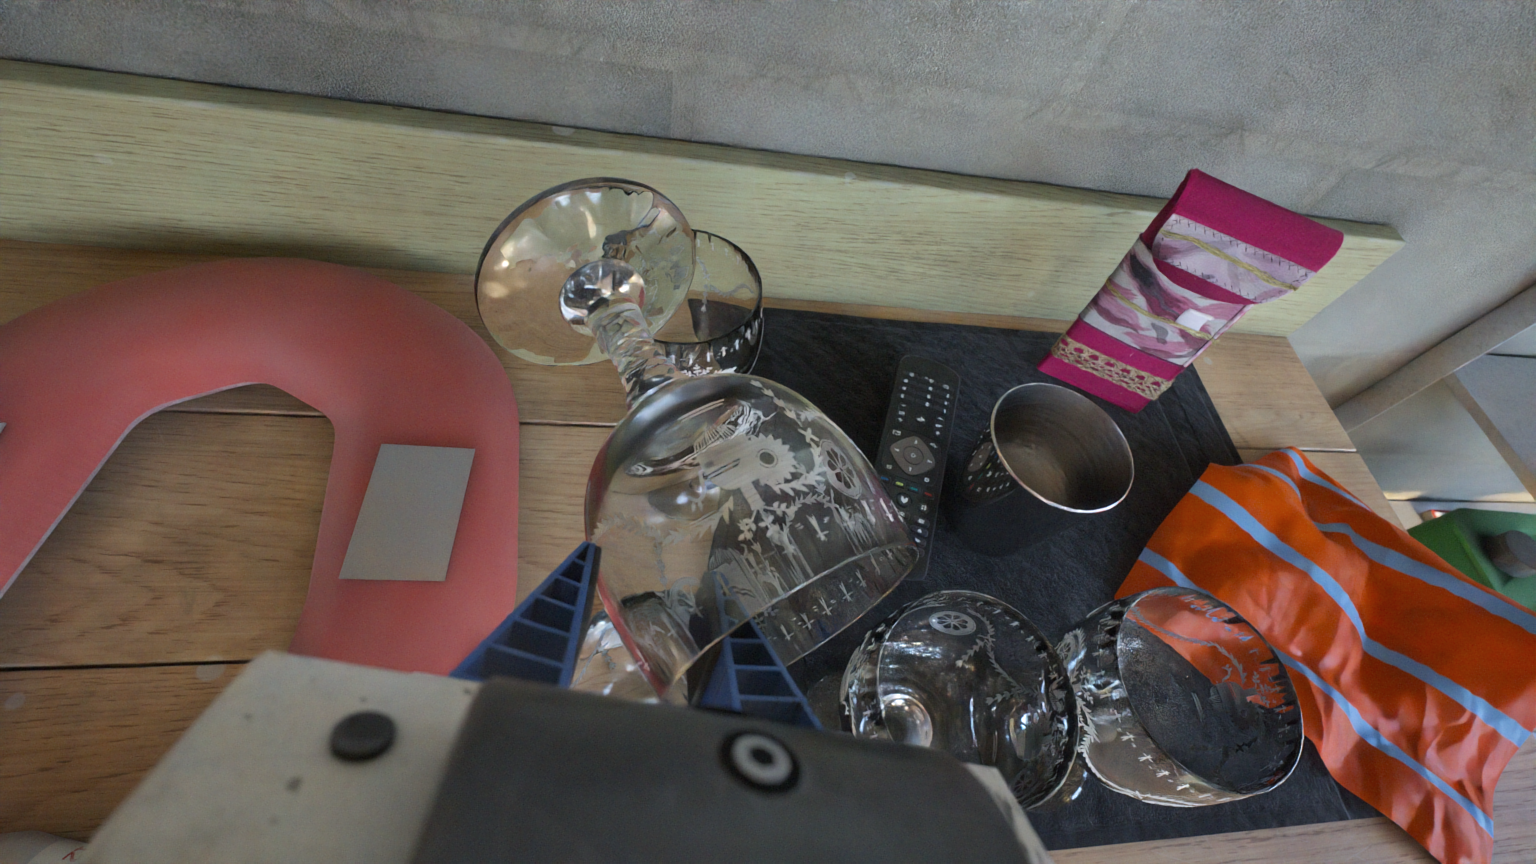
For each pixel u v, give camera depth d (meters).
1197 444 0.536
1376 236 0.535
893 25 0.383
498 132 0.403
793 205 0.460
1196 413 0.555
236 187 0.416
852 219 0.475
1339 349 0.706
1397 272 0.605
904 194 0.459
